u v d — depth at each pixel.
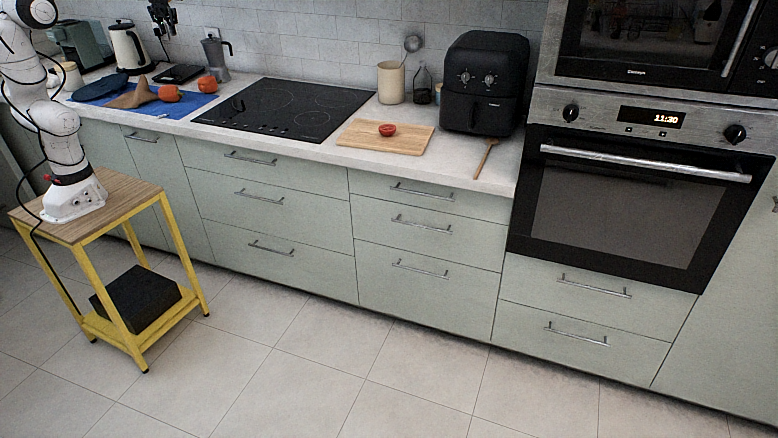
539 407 1.802
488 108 1.591
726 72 1.020
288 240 2.031
